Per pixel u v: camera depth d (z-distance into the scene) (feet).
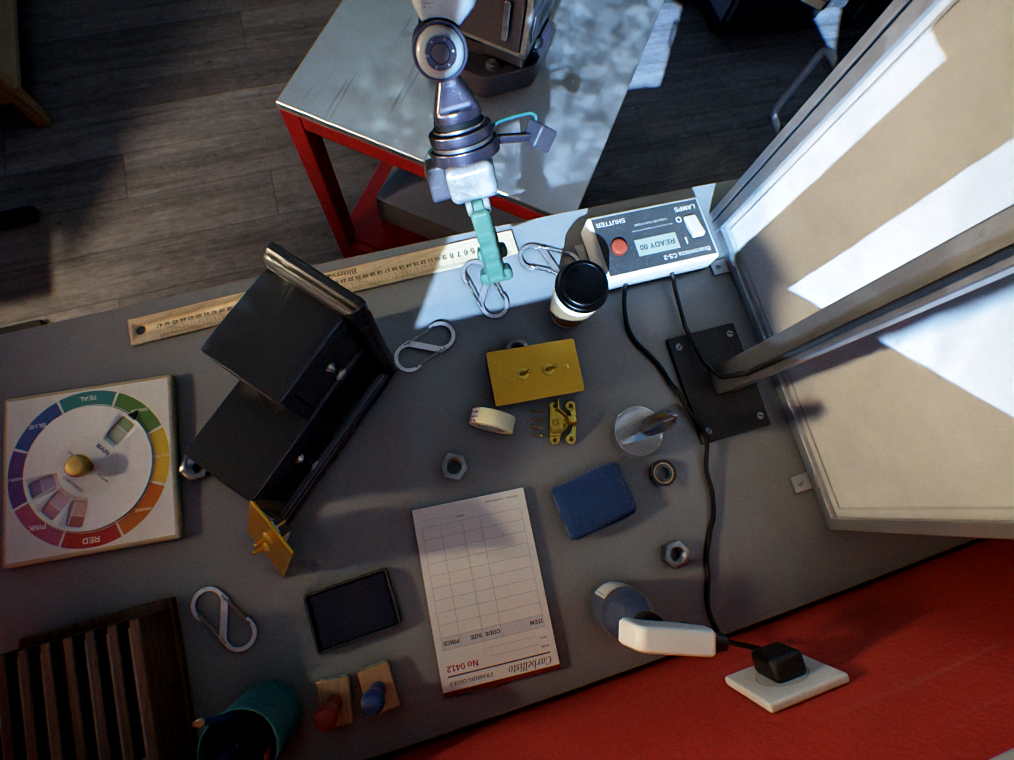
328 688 1.915
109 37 5.482
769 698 1.534
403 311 2.332
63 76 5.324
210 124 5.350
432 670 2.007
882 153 1.639
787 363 1.840
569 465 2.243
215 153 5.278
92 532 1.961
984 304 1.446
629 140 5.782
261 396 1.818
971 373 1.531
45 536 1.941
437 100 1.577
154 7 5.621
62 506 1.971
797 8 5.941
